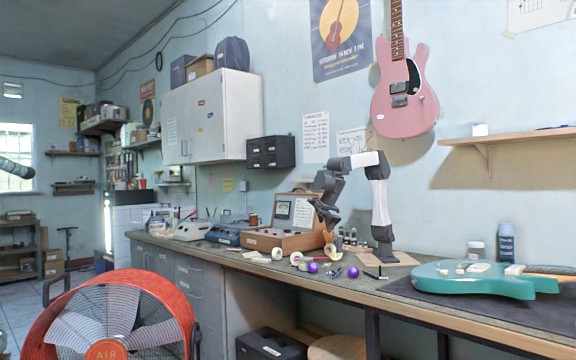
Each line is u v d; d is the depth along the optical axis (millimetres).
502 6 1357
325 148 2021
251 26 2484
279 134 2302
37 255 4301
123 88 4372
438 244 1564
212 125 2292
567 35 1219
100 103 4293
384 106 1582
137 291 1632
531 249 1311
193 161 2487
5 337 2182
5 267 4450
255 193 2503
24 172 2329
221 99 2207
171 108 2715
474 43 1432
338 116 1948
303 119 2140
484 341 896
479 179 1434
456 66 1486
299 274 1343
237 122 2266
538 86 1281
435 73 1551
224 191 2787
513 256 1311
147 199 3639
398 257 1523
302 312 2196
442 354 1506
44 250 4483
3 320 3101
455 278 1014
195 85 2438
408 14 1633
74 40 4060
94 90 5166
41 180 4710
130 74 4188
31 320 3066
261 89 2406
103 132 4818
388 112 1568
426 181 1596
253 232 1852
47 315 1457
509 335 816
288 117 2236
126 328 1609
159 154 3635
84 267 4913
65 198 4893
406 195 1669
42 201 4714
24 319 3097
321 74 2026
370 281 1224
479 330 863
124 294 1603
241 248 1879
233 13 2637
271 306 1992
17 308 3383
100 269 3943
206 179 2983
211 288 1865
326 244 1744
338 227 1971
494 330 839
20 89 4612
